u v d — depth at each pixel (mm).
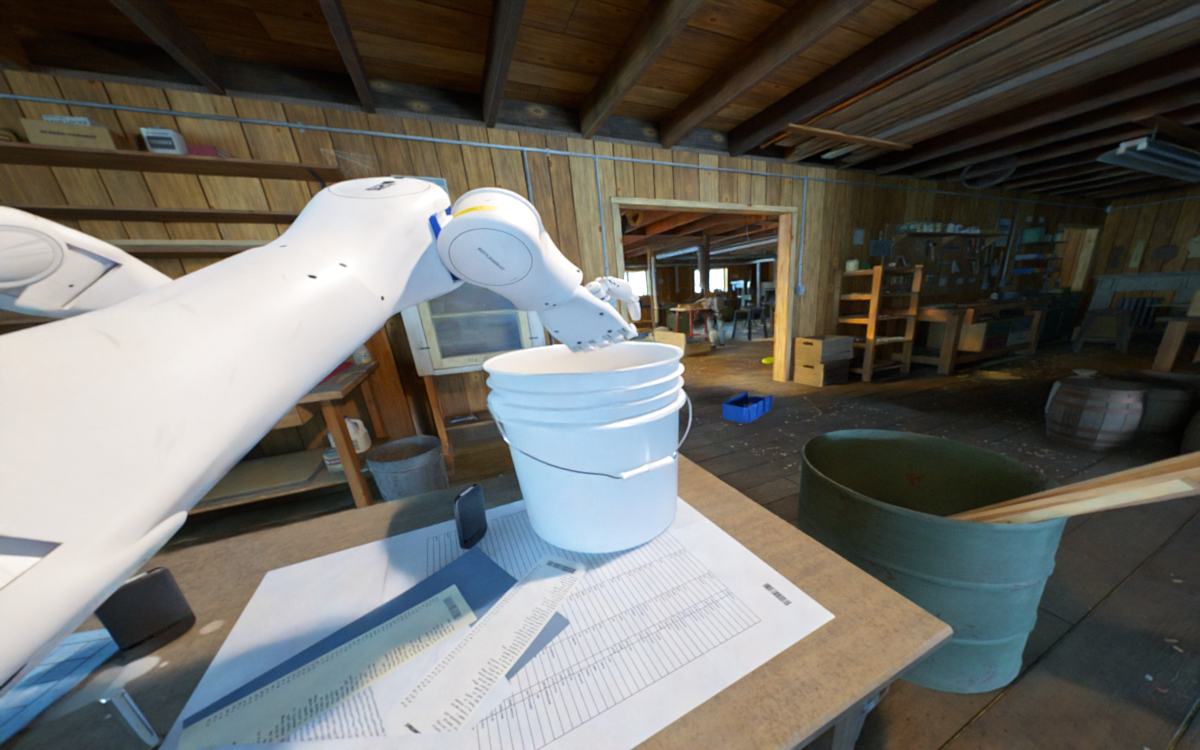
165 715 346
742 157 2919
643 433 484
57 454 100
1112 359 3900
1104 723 773
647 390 469
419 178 2101
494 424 2646
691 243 8276
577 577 487
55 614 85
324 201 234
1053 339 5189
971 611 774
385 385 2284
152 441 115
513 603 450
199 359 135
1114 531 1339
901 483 1210
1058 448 1995
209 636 429
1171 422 2027
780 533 553
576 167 2432
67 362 113
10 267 264
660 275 10528
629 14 1601
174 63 1654
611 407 445
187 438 122
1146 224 5542
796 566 486
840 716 322
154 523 108
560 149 2366
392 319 2214
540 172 2351
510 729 318
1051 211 5095
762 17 1663
